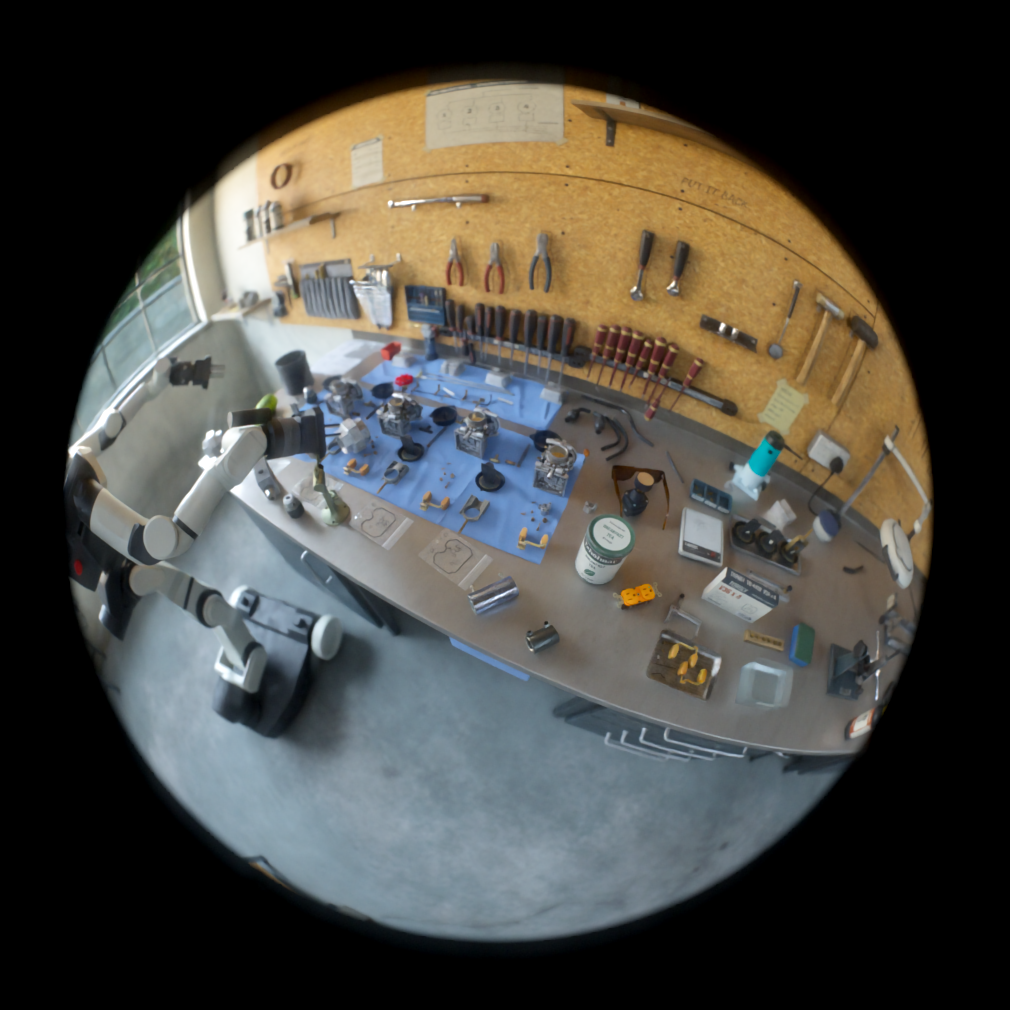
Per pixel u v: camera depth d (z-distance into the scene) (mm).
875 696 396
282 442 622
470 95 371
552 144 495
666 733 627
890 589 619
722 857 688
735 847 708
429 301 1057
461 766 1150
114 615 430
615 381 999
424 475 862
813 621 608
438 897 710
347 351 1280
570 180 577
